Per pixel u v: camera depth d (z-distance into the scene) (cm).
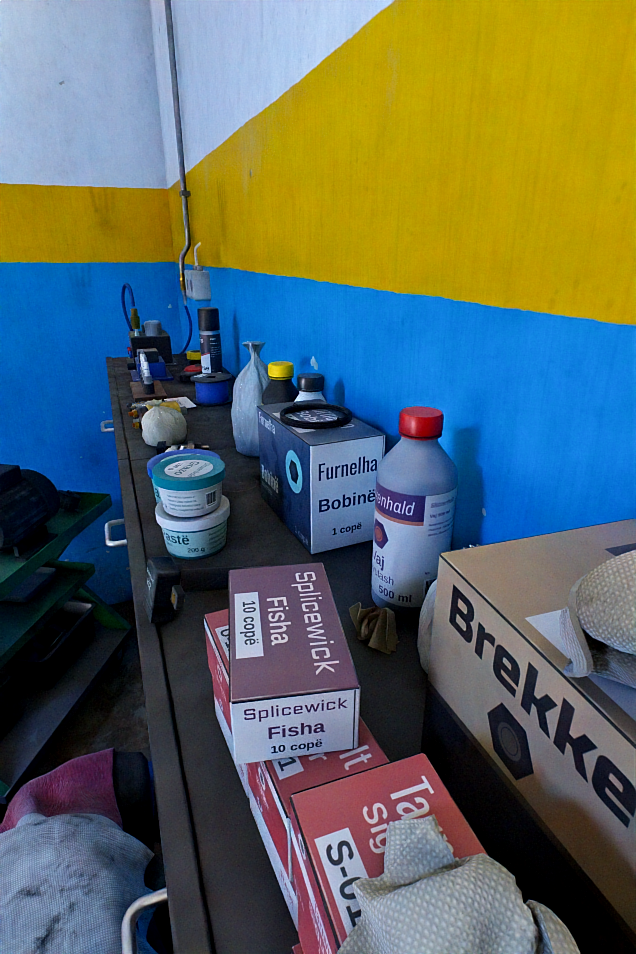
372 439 58.8
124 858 94.3
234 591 31.9
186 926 27.1
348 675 25.6
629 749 17.6
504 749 24.6
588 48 34.3
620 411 35.8
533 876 23.6
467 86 45.3
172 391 130.9
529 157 40.1
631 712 18.5
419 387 59.0
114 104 201.0
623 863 18.4
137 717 207.2
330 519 60.2
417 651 46.2
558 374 40.4
